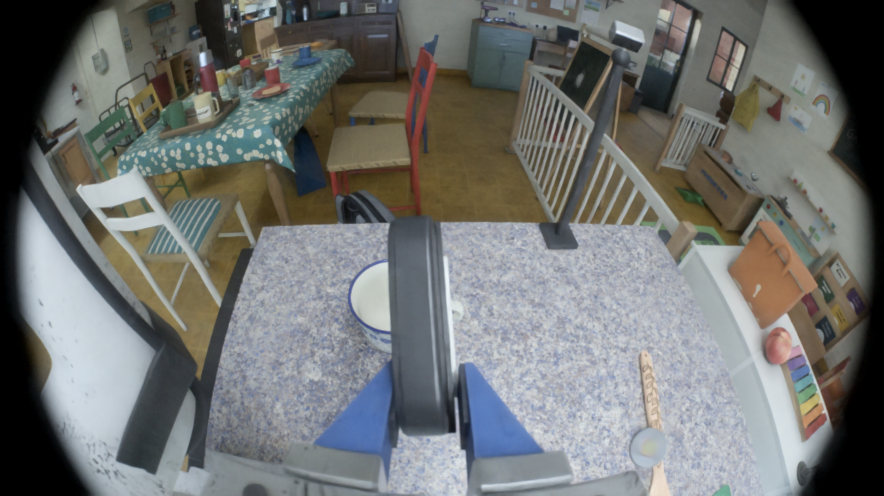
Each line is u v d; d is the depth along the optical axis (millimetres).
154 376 74
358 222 1121
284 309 414
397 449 305
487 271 493
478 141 2513
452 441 317
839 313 895
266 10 5698
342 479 62
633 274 512
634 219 1999
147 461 60
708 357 392
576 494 51
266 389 330
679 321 443
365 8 2935
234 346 362
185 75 3550
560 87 1929
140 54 2483
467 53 3664
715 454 273
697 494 237
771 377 408
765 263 498
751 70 1612
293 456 66
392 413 94
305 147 1731
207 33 3838
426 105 1203
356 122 2647
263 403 317
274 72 1246
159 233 946
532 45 3154
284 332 389
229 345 361
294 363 361
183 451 85
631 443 304
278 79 1291
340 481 62
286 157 1020
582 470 290
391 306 103
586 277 499
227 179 1987
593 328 431
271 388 333
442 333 125
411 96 1498
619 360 395
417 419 92
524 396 359
